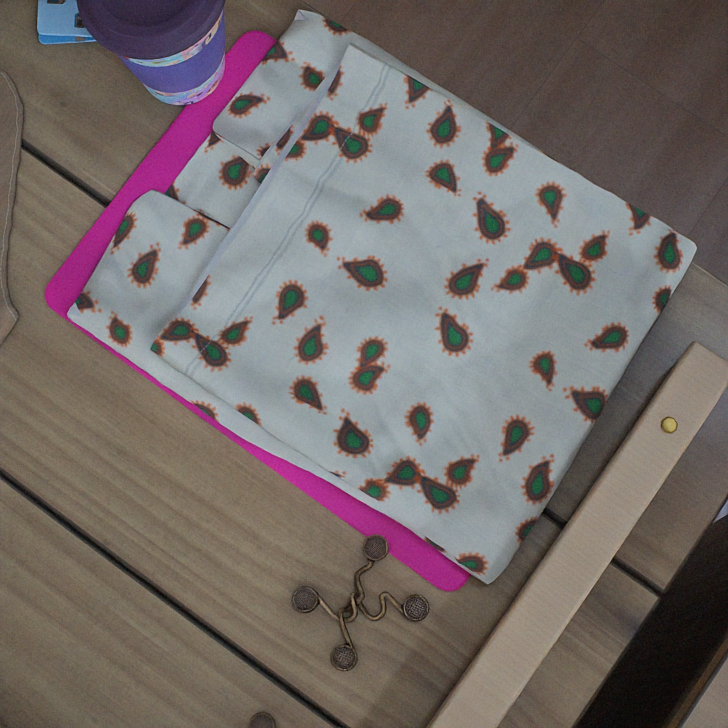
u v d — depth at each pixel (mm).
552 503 902
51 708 881
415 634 887
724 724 835
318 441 893
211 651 887
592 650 884
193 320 916
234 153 947
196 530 902
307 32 955
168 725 878
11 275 936
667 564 893
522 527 885
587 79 1830
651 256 913
